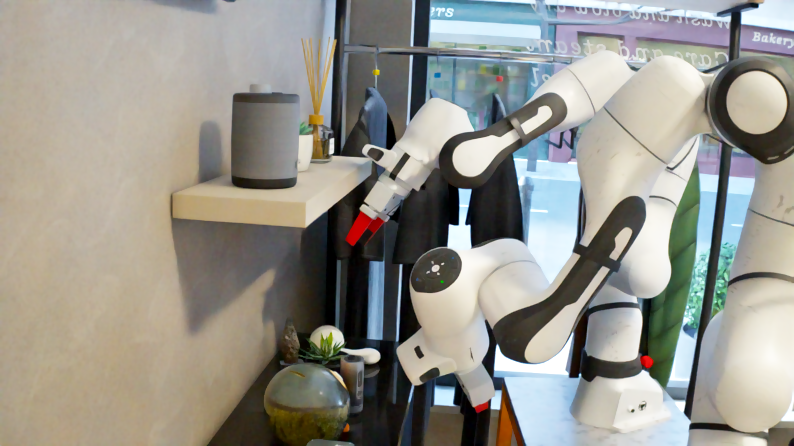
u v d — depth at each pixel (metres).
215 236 1.186
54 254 0.696
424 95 2.344
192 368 1.109
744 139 0.718
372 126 1.780
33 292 0.659
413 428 1.863
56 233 0.698
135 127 0.863
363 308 1.831
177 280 1.033
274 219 0.975
